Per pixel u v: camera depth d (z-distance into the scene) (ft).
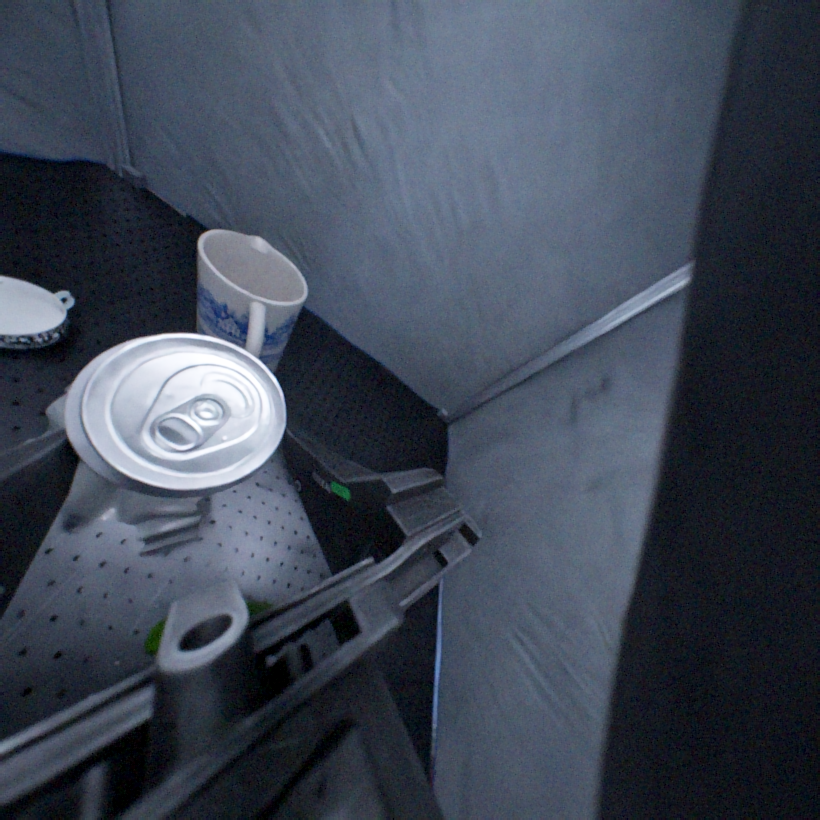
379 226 1.643
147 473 0.214
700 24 0.888
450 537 0.258
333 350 2.195
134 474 0.202
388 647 1.316
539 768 0.907
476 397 2.617
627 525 1.114
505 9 0.948
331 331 2.304
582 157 1.226
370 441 1.976
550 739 0.930
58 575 0.744
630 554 1.053
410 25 1.022
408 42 1.055
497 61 1.053
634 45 0.947
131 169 1.547
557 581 1.217
